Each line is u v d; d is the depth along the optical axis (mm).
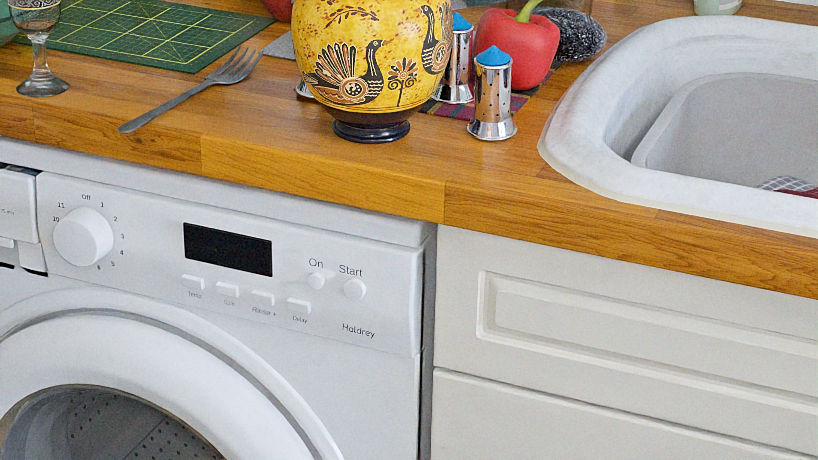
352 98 1259
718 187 1201
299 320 1389
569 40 1463
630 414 1297
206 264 1397
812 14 1647
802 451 1240
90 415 1869
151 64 1467
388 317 1341
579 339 1278
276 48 1514
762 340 1215
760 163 1565
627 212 1198
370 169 1265
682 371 1257
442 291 1312
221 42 1527
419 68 1252
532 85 1407
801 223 1169
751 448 1258
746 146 1561
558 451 1335
